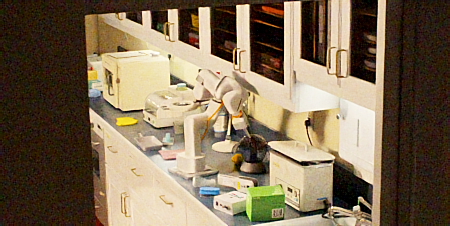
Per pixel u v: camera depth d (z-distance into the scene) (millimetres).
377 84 2191
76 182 1488
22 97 1423
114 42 7640
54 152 1463
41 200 1472
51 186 1473
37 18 1405
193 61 4975
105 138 5673
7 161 1437
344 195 4114
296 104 3851
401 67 2175
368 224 3482
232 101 4169
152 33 5549
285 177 4054
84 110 1466
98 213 6077
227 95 4184
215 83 4258
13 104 1420
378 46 2168
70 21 1426
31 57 1415
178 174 4525
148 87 5883
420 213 2206
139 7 1820
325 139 4271
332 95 3909
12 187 1449
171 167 4671
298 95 3846
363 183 3942
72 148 1473
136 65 5820
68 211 1494
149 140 5167
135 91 5857
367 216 3677
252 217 3877
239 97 4181
